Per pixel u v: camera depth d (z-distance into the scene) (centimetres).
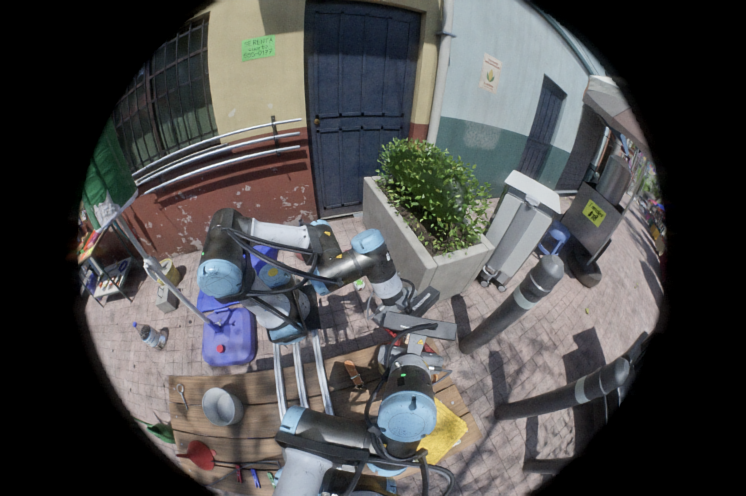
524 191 103.4
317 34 87.1
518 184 110.4
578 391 35.8
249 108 107.0
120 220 34.2
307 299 64.8
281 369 50.5
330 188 189.8
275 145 135.0
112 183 23.6
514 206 104.9
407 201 160.2
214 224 28.9
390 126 162.5
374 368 54.2
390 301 42.2
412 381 19.8
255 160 137.0
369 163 184.5
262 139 120.8
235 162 130.7
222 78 81.3
